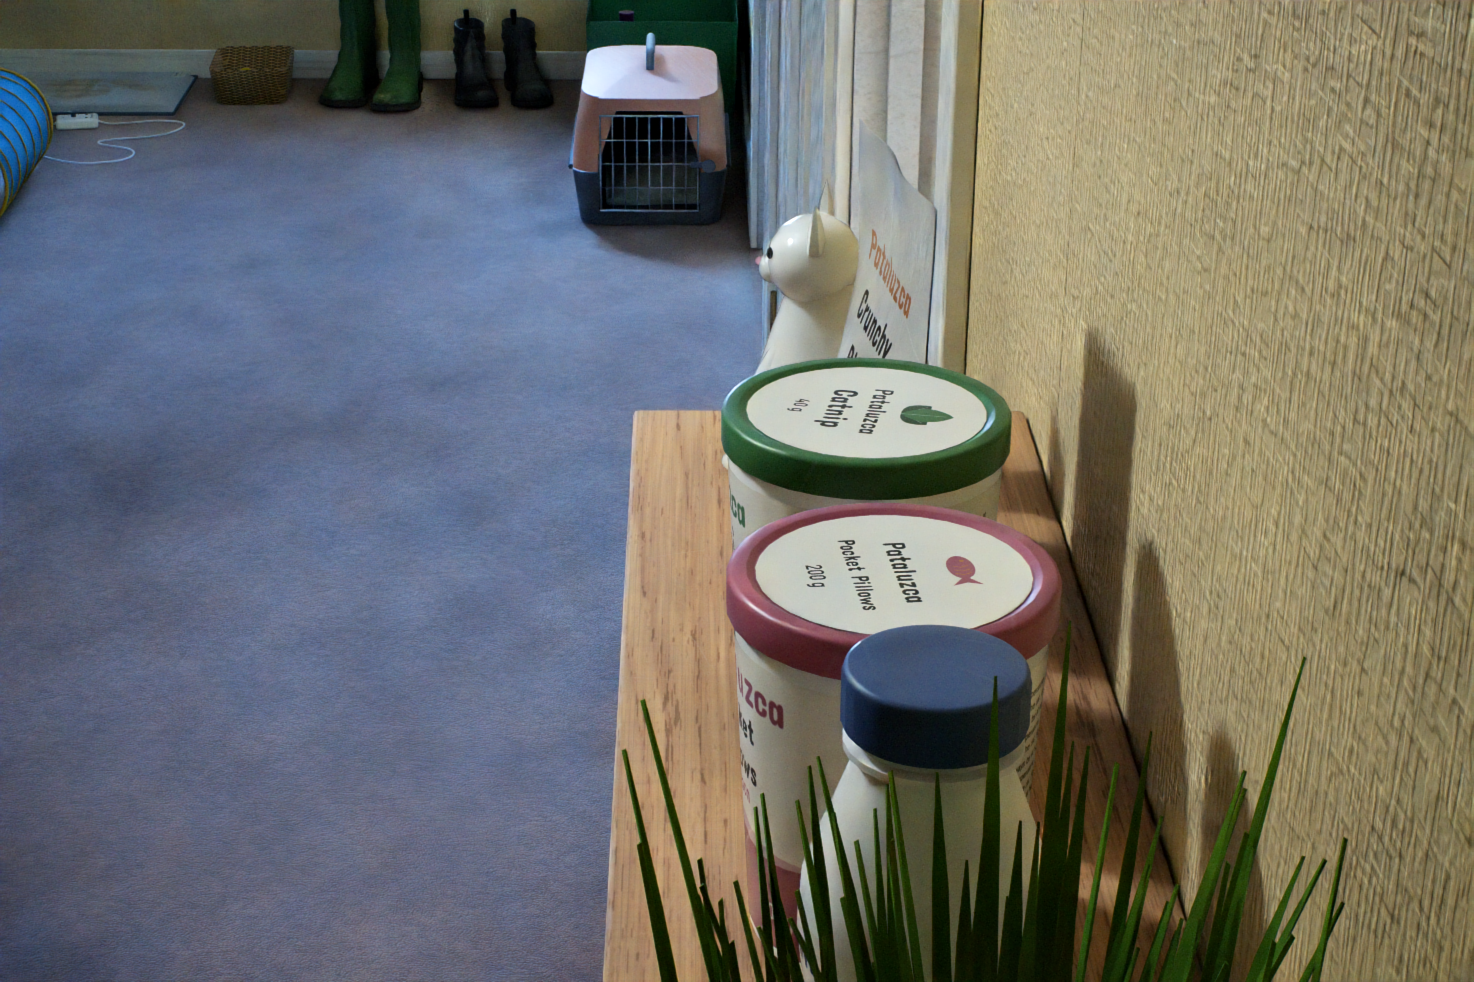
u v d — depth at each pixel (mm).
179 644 3534
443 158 5702
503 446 4190
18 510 3940
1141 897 428
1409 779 483
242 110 6051
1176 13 715
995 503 747
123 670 3463
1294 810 575
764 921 442
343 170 5610
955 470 718
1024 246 1039
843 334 887
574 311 4790
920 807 530
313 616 3617
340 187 5495
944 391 764
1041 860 449
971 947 451
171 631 3570
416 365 4525
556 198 5437
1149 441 756
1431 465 469
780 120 3887
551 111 6068
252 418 4291
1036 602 631
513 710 3370
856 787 539
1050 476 963
